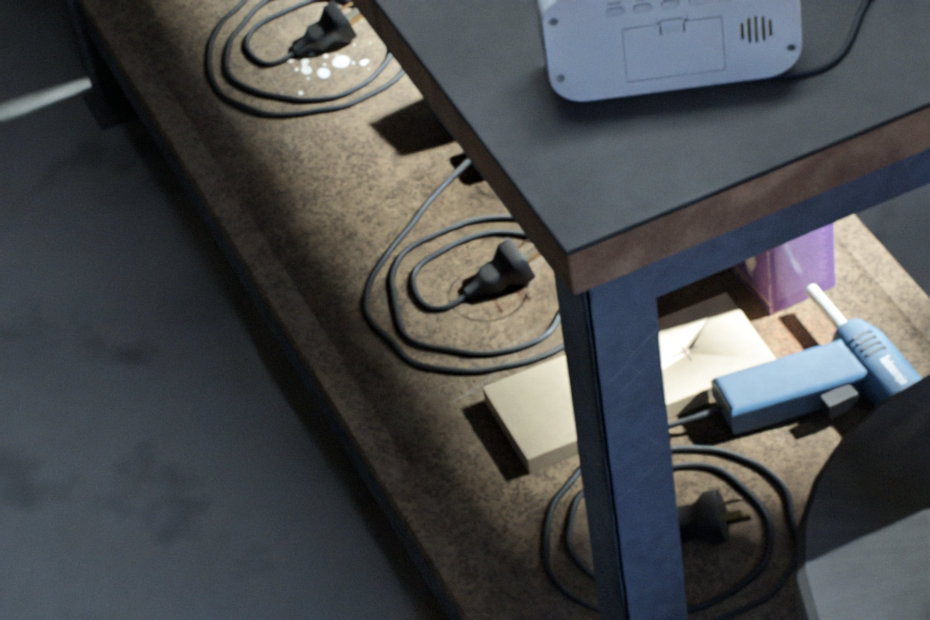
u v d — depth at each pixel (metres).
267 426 2.480
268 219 2.411
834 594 1.490
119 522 2.420
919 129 1.414
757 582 2.063
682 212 1.377
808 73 1.426
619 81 1.421
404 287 2.331
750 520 2.106
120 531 2.412
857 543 1.513
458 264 2.343
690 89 1.432
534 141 1.418
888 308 2.247
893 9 1.458
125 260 2.658
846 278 2.276
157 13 2.636
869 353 2.157
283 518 2.400
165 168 2.747
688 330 2.231
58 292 2.637
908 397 1.584
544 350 2.259
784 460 2.144
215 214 2.426
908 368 2.146
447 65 1.469
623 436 1.486
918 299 2.250
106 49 2.644
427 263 2.348
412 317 2.304
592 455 1.513
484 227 2.372
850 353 2.169
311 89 2.530
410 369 2.262
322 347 2.292
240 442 2.470
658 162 1.396
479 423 2.210
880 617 1.475
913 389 1.588
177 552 2.387
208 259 2.645
